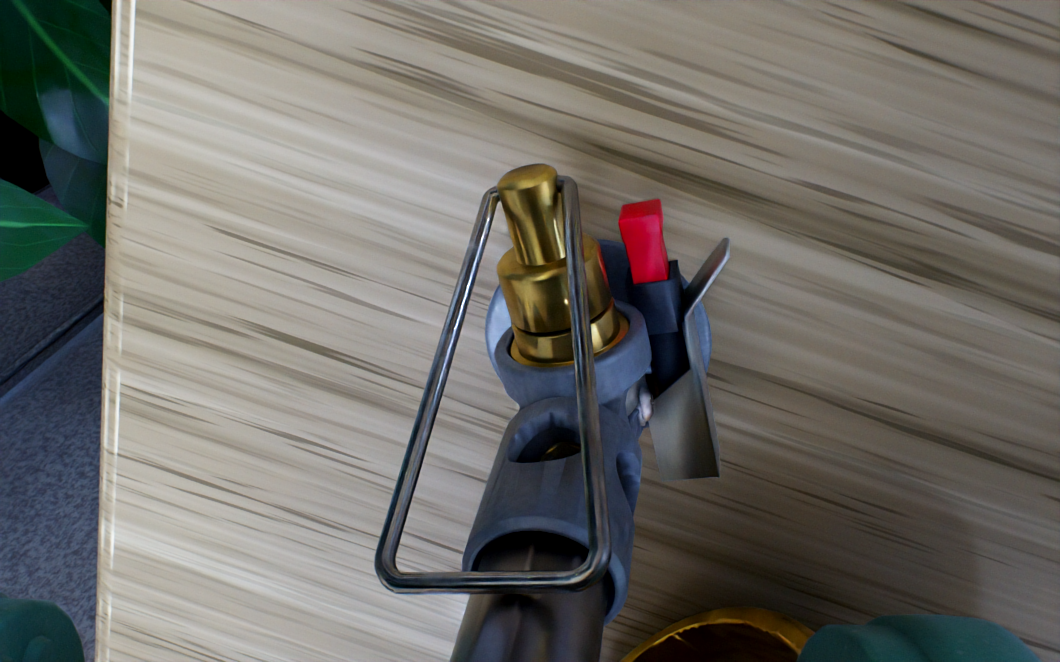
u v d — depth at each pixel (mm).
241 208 119
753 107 100
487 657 65
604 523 69
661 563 137
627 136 105
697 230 109
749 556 133
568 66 102
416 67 105
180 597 161
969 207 102
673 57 99
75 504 534
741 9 95
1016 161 98
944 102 96
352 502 142
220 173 117
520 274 91
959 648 51
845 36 95
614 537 76
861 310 110
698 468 110
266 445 139
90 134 476
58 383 616
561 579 67
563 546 74
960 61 94
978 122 97
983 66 94
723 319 114
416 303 121
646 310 101
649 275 100
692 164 105
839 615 136
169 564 157
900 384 114
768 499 127
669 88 101
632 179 107
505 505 77
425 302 121
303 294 124
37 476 545
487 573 69
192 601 161
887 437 119
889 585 131
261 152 114
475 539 77
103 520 156
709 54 98
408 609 152
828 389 117
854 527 127
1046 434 114
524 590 68
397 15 102
